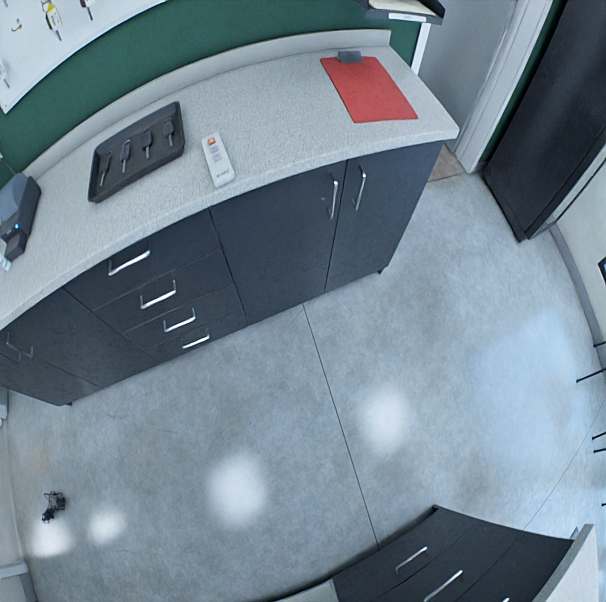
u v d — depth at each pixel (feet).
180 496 3.744
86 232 1.828
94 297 2.252
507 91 4.008
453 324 4.760
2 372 2.168
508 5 2.908
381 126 2.208
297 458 4.025
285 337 4.653
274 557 3.497
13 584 2.037
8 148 1.641
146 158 2.056
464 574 1.759
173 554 3.401
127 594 3.018
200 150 2.077
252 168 1.998
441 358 4.549
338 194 2.684
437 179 5.955
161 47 2.028
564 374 4.360
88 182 2.020
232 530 3.618
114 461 3.827
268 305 4.039
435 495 3.778
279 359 4.531
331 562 3.476
